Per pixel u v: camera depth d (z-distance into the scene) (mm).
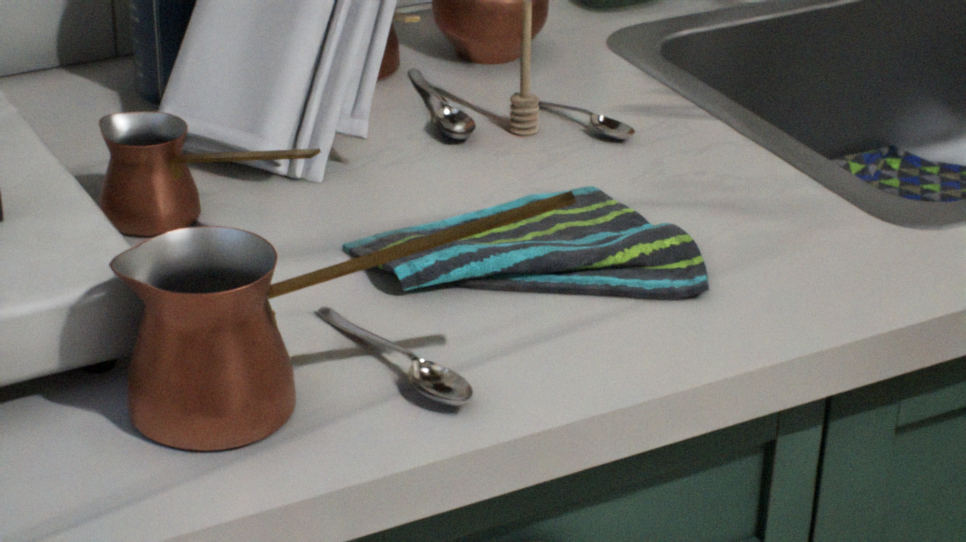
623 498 1120
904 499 1248
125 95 1404
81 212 1094
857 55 1628
